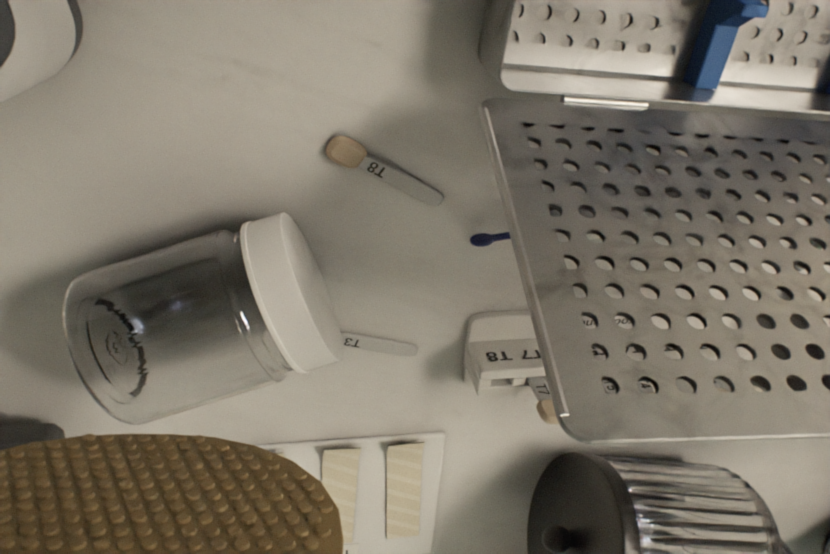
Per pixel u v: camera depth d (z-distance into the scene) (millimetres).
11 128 276
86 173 290
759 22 300
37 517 145
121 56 268
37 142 281
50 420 356
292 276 263
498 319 360
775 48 307
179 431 373
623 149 324
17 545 137
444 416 398
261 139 294
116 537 140
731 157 264
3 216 295
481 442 414
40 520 144
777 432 193
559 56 294
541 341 197
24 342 329
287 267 264
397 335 361
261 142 295
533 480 440
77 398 351
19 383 341
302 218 317
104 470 162
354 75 286
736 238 238
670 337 207
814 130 285
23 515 145
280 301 263
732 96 295
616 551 357
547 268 215
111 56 268
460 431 406
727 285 224
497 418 405
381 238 329
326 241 325
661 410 191
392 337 362
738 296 221
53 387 346
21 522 143
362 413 387
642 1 287
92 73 270
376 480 412
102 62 268
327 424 387
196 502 151
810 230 247
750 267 230
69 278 315
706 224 239
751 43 304
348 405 382
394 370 374
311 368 287
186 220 309
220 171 299
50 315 324
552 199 234
